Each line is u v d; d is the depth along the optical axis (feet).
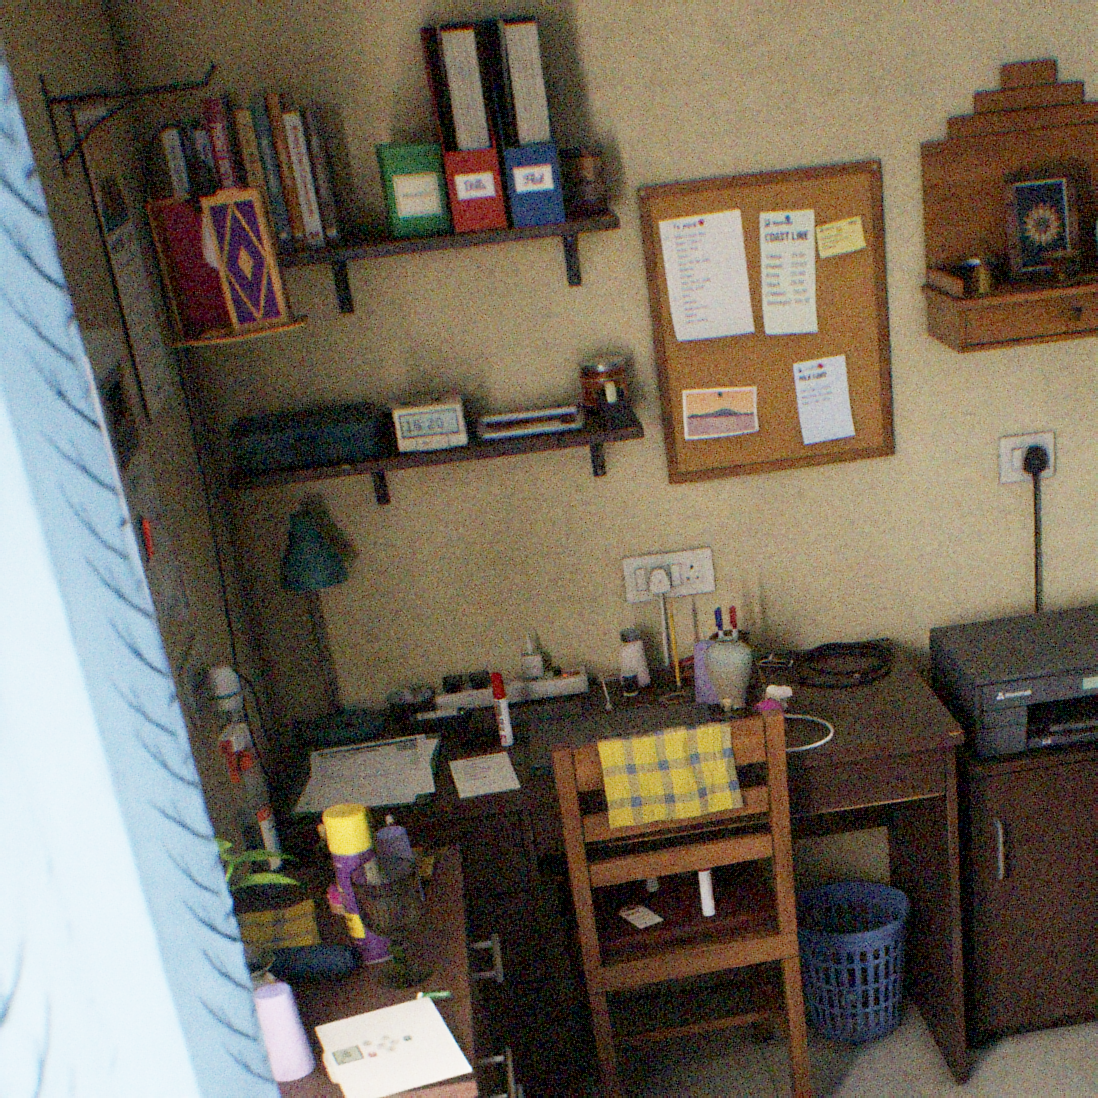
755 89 10.222
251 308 7.829
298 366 10.513
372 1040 7.219
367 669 11.441
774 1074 11.817
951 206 10.665
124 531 4.599
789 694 10.677
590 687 11.443
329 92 9.870
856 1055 11.933
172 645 8.365
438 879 8.681
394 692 11.542
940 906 11.140
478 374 10.703
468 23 9.792
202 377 10.453
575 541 11.276
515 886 10.304
